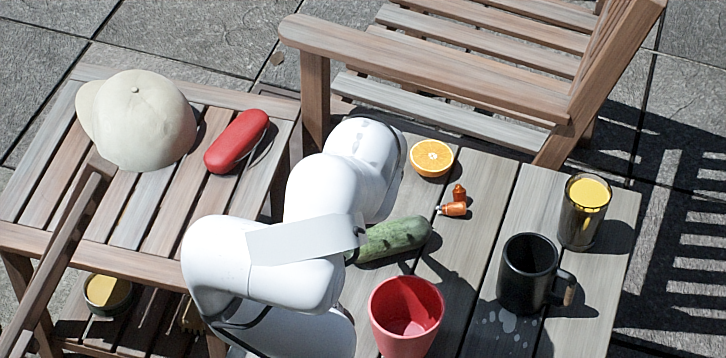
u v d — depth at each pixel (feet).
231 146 6.268
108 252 5.899
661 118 8.759
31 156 6.350
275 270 3.546
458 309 5.327
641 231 7.971
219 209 6.126
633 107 8.833
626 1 6.027
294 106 6.678
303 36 6.130
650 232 7.967
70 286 7.494
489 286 5.423
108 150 6.242
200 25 9.341
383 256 5.459
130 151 6.199
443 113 6.825
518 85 5.915
